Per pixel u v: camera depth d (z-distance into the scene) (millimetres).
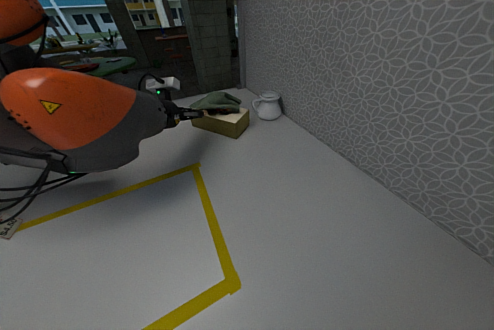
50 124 179
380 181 414
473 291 251
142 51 4217
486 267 274
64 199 414
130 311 250
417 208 356
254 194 406
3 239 340
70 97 182
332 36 404
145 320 242
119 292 268
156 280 279
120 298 262
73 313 250
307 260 294
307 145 545
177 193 416
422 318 232
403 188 370
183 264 296
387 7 293
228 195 406
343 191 403
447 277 266
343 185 417
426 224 334
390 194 391
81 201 408
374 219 346
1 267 300
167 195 413
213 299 258
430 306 241
